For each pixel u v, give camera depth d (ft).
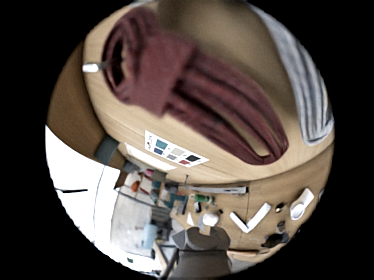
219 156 0.726
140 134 0.749
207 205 1.871
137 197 7.265
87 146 0.646
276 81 0.174
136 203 6.831
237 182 1.583
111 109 0.536
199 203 2.154
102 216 3.354
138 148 1.133
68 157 1.307
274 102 0.241
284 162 0.570
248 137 0.454
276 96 0.217
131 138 0.902
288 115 0.242
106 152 1.009
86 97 0.398
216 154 0.708
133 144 1.059
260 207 0.823
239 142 0.289
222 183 1.902
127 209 5.859
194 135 0.565
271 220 0.476
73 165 1.720
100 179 5.683
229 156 0.689
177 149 0.795
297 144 0.332
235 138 0.278
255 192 1.095
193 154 0.802
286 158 0.507
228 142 0.305
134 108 0.479
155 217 6.962
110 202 5.149
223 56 0.191
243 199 1.218
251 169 0.845
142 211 6.658
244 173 1.000
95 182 4.644
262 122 0.186
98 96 0.426
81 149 0.517
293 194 0.424
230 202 1.418
